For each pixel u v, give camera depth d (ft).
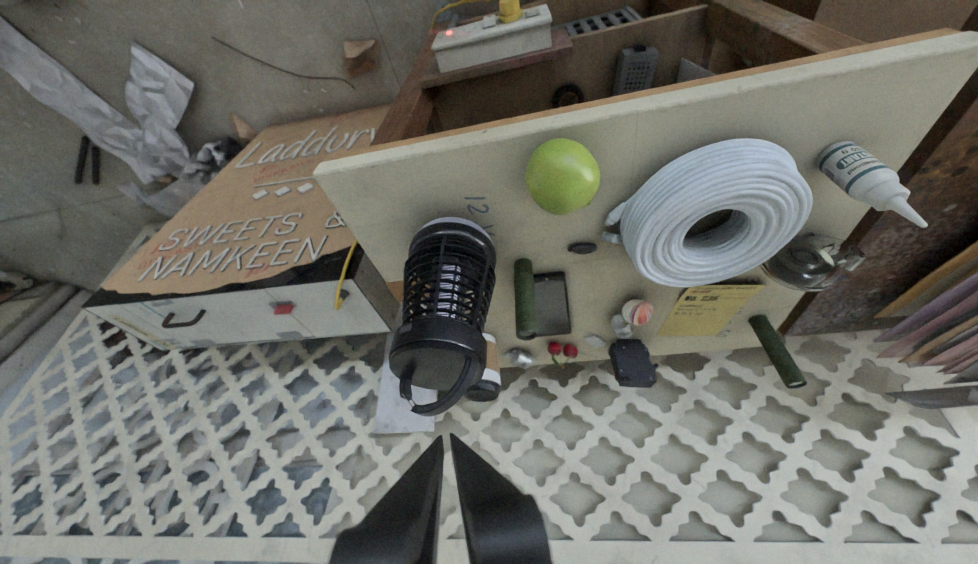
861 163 0.991
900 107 0.993
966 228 1.409
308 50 3.164
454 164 1.158
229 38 3.103
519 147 1.107
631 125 1.047
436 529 0.421
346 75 3.276
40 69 3.307
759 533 1.922
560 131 1.065
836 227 1.334
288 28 3.038
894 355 1.740
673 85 1.079
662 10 2.515
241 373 3.746
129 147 3.925
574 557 2.009
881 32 2.042
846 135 1.058
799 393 2.407
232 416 3.399
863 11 1.967
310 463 2.875
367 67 3.221
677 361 2.735
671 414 2.325
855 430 2.203
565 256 1.483
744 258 1.212
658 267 1.269
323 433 2.977
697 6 1.847
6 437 3.224
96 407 3.225
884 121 1.024
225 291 1.938
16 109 3.625
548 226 1.357
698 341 1.997
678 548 1.949
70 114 3.646
